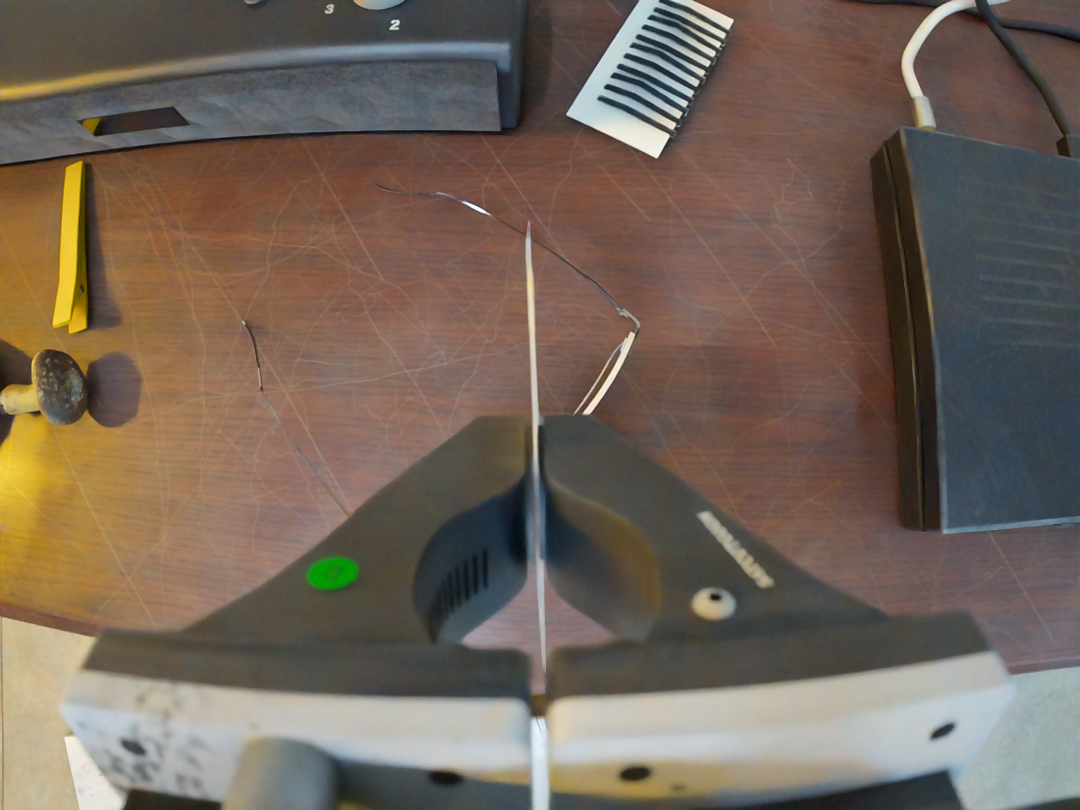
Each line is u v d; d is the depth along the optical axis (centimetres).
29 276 32.2
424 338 31.6
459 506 9.7
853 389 31.3
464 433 11.7
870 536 30.5
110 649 5.7
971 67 33.5
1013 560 30.3
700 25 33.0
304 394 31.4
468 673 5.7
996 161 28.1
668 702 5.4
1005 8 34.1
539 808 36.5
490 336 31.6
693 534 9.0
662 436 31.1
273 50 26.7
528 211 32.3
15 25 27.2
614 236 32.2
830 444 31.0
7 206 32.8
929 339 27.4
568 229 32.2
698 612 7.6
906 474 29.7
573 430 11.7
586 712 5.3
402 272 32.0
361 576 8.3
